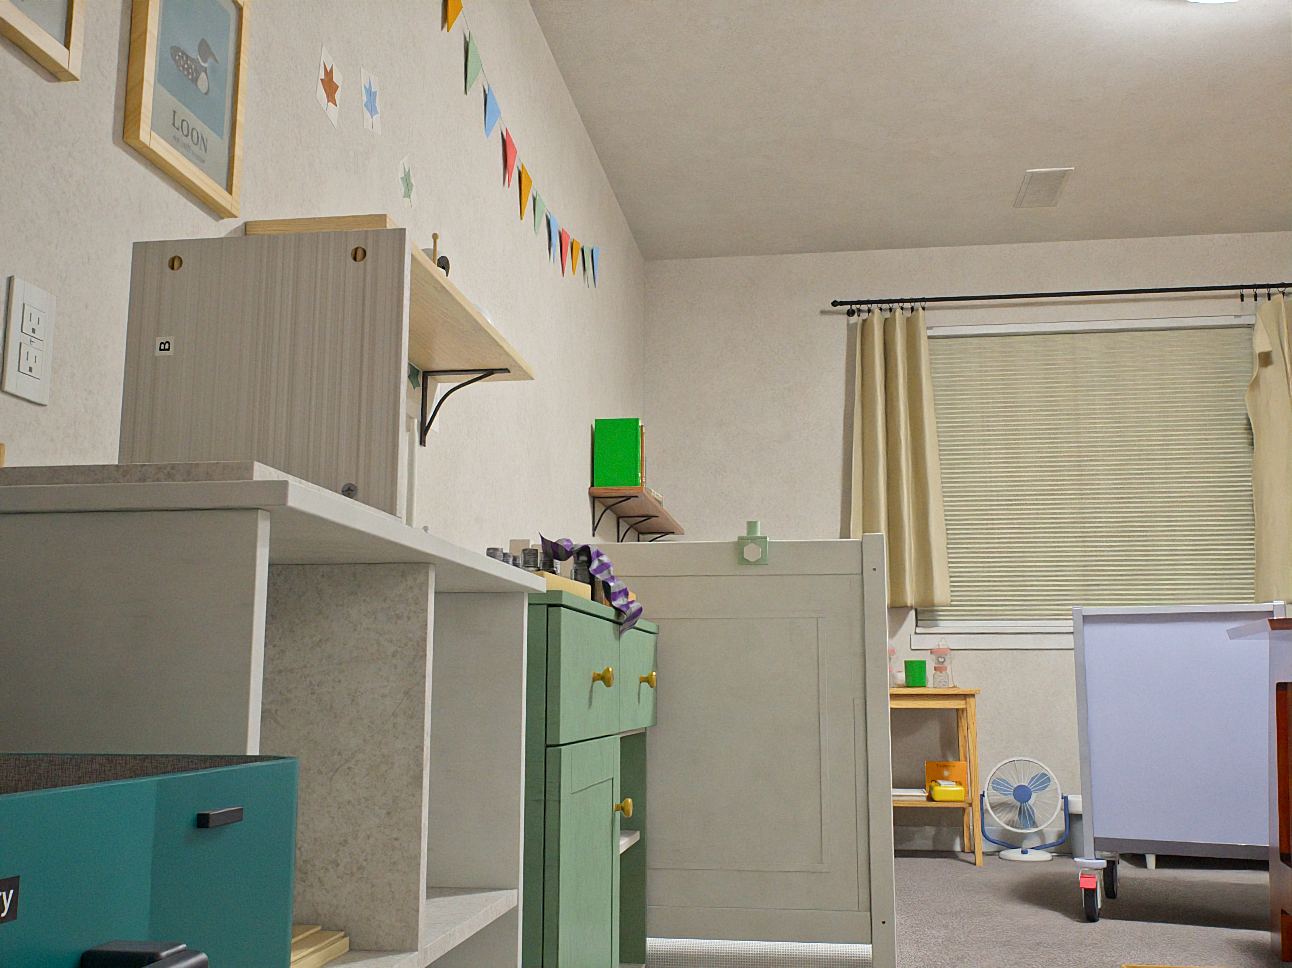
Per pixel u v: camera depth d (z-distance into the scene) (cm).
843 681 249.6
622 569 258.9
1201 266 516.6
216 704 82.0
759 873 246.2
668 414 539.0
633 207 490.2
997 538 516.4
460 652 155.2
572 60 375.7
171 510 84.6
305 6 194.5
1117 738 349.8
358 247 117.9
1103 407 517.4
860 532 515.5
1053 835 489.9
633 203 486.2
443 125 264.0
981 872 436.0
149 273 120.4
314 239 118.5
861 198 480.7
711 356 540.2
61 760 68.0
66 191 132.1
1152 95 397.0
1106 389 518.8
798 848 245.9
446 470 261.1
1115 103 402.4
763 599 254.3
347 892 115.8
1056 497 514.9
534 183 345.8
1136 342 520.1
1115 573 506.8
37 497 85.5
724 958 247.7
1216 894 390.1
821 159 445.4
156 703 82.6
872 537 252.0
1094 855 347.3
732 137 427.8
